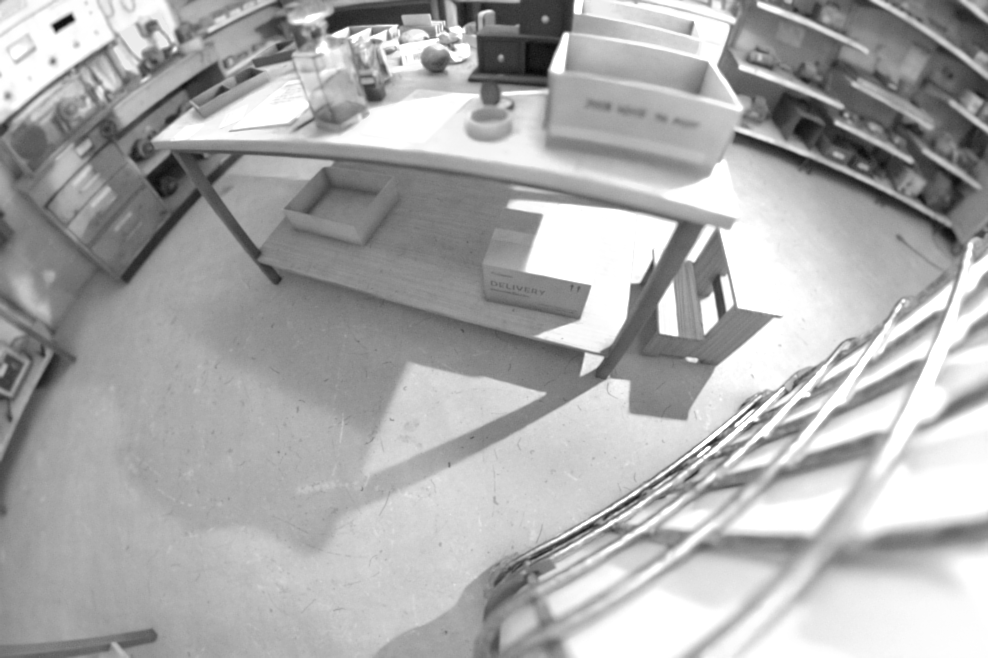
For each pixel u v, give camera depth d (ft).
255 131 2.216
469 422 3.726
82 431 3.215
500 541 3.032
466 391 3.925
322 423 3.672
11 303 3.120
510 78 2.363
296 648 2.251
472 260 4.176
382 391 3.913
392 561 2.886
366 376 4.012
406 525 3.101
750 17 5.407
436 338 4.300
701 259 4.029
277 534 2.929
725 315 3.177
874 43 4.377
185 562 2.560
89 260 4.763
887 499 0.536
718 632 0.455
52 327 4.164
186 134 2.373
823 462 0.980
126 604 2.046
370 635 2.434
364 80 2.161
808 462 1.056
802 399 2.018
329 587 2.677
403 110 2.186
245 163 6.777
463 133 1.993
